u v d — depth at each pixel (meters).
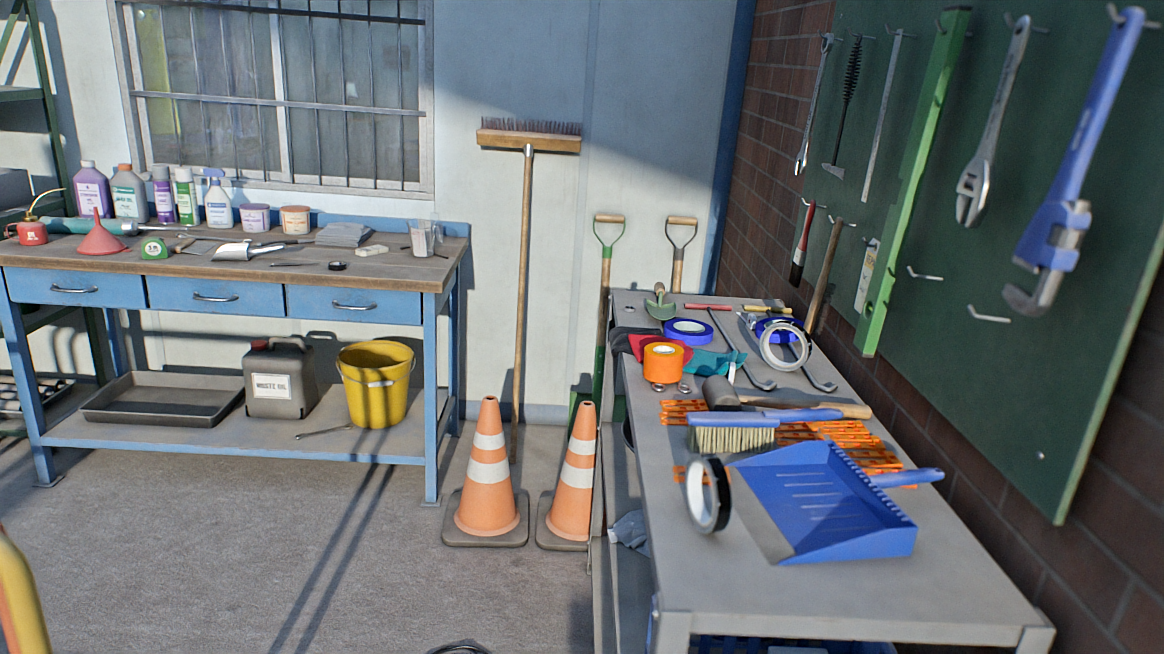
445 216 2.984
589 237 3.027
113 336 2.989
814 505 1.121
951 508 1.194
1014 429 0.995
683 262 3.075
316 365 3.216
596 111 2.843
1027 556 0.999
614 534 1.712
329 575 2.309
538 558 2.459
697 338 1.721
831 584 0.959
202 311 2.411
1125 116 0.830
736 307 2.020
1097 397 0.847
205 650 1.997
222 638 2.041
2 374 3.202
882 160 1.464
